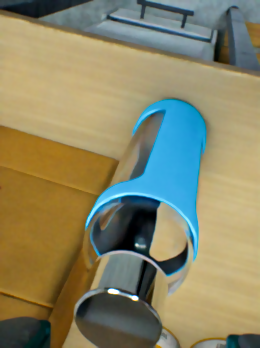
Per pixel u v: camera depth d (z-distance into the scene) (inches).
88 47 14.53
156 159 10.10
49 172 14.58
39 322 3.35
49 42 14.74
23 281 10.03
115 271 7.19
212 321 20.00
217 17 43.49
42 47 14.89
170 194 8.87
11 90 16.02
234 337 3.33
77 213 12.86
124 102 15.27
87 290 7.04
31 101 16.08
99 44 14.40
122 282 6.93
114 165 16.07
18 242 11.17
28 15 23.83
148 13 44.68
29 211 12.41
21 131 16.87
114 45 14.32
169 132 11.75
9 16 14.70
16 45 15.07
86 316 7.22
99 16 45.91
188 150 11.31
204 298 19.37
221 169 15.82
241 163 15.52
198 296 19.39
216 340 20.38
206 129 15.13
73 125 16.21
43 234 11.66
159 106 13.98
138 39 31.98
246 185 15.94
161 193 8.74
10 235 11.33
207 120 14.95
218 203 16.61
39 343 3.15
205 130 14.46
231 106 14.51
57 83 15.46
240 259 17.79
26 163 14.75
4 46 15.19
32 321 3.29
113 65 14.66
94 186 14.44
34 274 10.29
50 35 14.61
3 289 9.72
